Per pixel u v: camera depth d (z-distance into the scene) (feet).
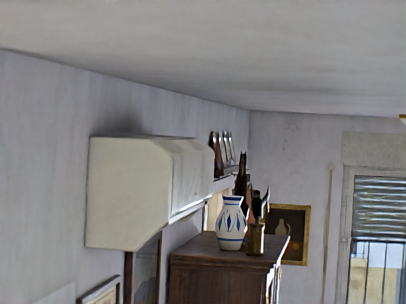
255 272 11.227
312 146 20.655
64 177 6.915
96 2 3.089
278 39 4.069
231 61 5.595
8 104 5.628
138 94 9.315
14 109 5.742
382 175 20.781
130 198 7.487
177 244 12.139
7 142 5.649
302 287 20.719
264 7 3.016
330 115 20.591
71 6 3.223
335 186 20.593
